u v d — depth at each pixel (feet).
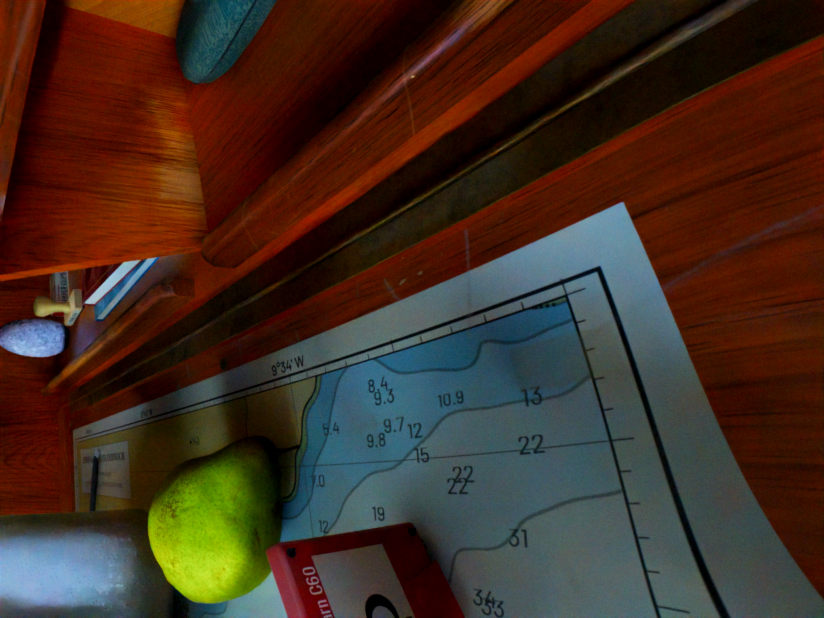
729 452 0.250
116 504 1.514
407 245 0.531
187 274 1.107
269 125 0.809
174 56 1.176
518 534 0.384
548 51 0.365
